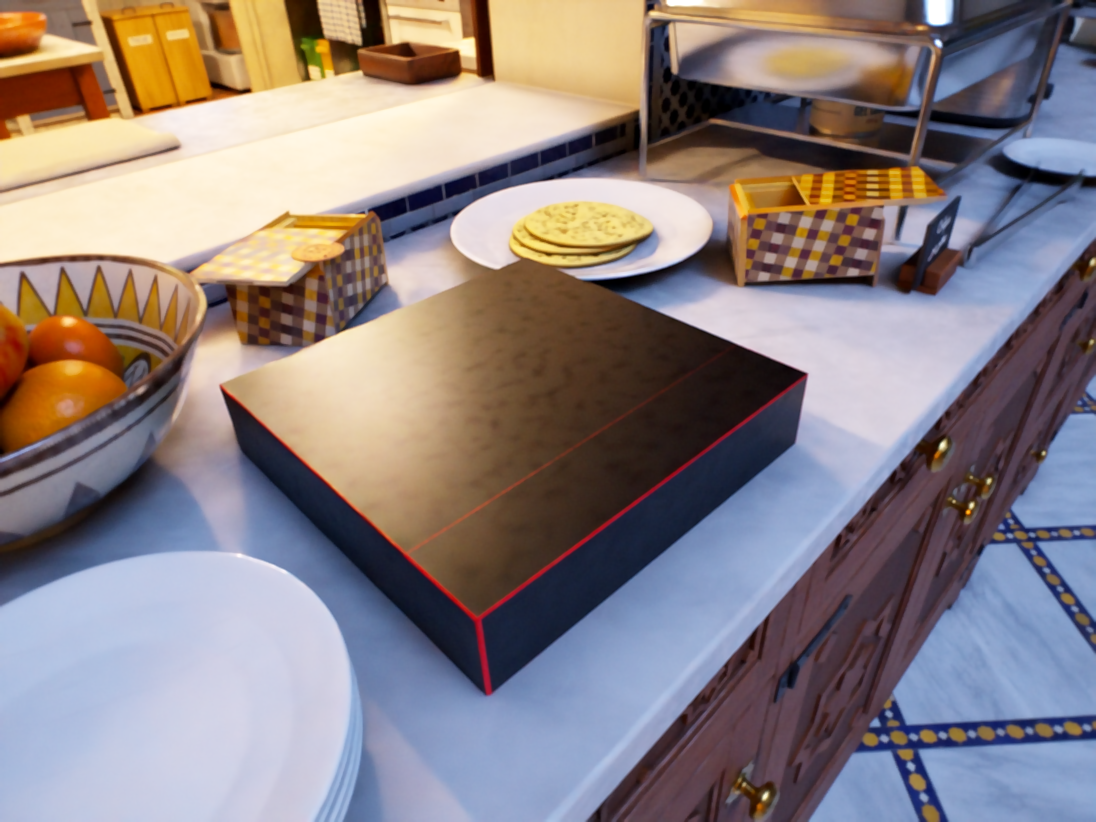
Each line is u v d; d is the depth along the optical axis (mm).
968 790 1175
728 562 400
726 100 1148
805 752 840
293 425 423
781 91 762
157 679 315
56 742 292
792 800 936
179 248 657
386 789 304
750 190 694
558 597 346
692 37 799
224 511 446
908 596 958
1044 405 1334
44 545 427
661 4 813
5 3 4381
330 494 382
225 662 321
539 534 346
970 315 613
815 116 900
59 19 4594
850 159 960
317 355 487
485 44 1191
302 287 575
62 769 283
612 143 991
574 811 302
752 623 388
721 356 469
